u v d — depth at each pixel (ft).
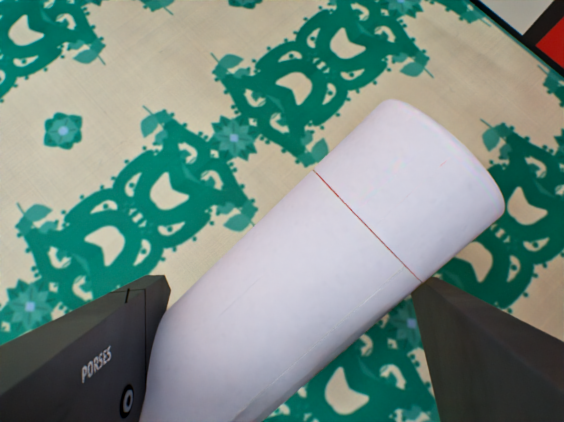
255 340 0.363
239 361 0.367
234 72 1.019
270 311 0.360
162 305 0.440
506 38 1.044
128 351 0.350
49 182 0.948
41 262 0.903
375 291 0.357
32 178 0.951
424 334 0.411
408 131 0.344
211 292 0.394
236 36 1.045
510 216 0.930
